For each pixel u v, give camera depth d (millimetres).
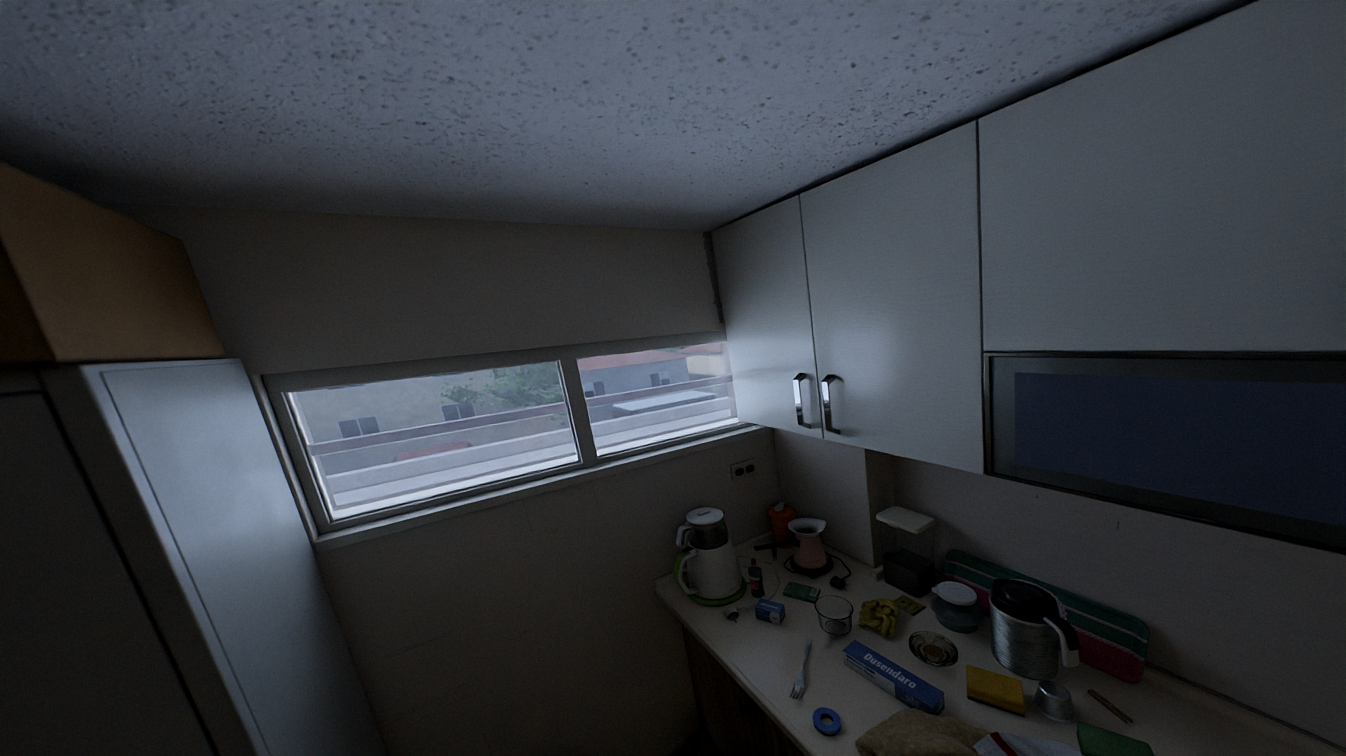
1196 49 499
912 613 1134
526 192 868
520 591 1135
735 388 1439
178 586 484
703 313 1361
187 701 496
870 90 608
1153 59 528
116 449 451
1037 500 994
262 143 590
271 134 571
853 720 854
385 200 833
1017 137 656
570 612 1214
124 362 504
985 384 779
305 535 868
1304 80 447
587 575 1231
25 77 428
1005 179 681
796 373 1179
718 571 1228
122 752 472
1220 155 503
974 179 717
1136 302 591
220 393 692
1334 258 457
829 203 963
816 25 463
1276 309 496
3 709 427
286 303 844
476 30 423
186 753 499
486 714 1116
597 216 1075
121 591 461
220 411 676
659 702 1404
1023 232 678
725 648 1073
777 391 1264
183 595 487
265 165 651
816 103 630
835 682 945
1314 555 680
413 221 941
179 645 488
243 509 662
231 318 806
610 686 1303
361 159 664
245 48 418
